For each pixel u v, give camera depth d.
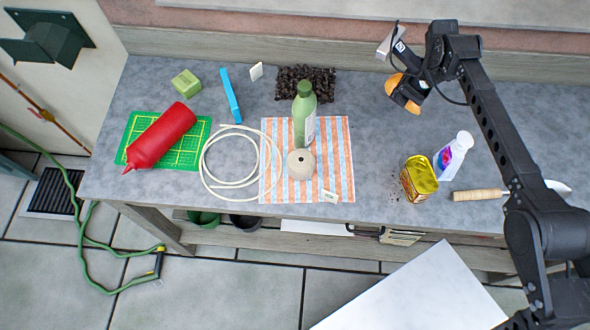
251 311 1.639
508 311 1.637
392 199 0.950
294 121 0.883
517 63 1.039
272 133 1.032
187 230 1.531
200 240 1.513
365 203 0.947
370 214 0.934
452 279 0.938
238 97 1.090
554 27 0.896
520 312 0.511
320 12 0.917
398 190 0.962
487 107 0.591
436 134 1.034
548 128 1.041
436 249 0.970
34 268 1.724
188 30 1.043
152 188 0.966
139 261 1.734
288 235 1.521
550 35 0.953
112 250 1.740
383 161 0.998
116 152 1.012
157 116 1.058
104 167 0.993
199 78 1.120
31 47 0.996
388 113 1.064
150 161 0.939
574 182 0.970
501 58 1.027
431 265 0.953
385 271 1.712
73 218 1.820
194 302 1.656
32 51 1.011
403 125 1.047
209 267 1.721
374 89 1.101
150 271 1.714
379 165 0.993
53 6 1.036
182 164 0.993
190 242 1.510
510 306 1.646
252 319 1.625
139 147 0.926
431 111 1.067
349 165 0.988
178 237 1.506
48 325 1.619
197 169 0.986
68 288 1.685
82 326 1.617
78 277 1.705
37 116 1.502
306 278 1.699
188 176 0.981
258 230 1.530
